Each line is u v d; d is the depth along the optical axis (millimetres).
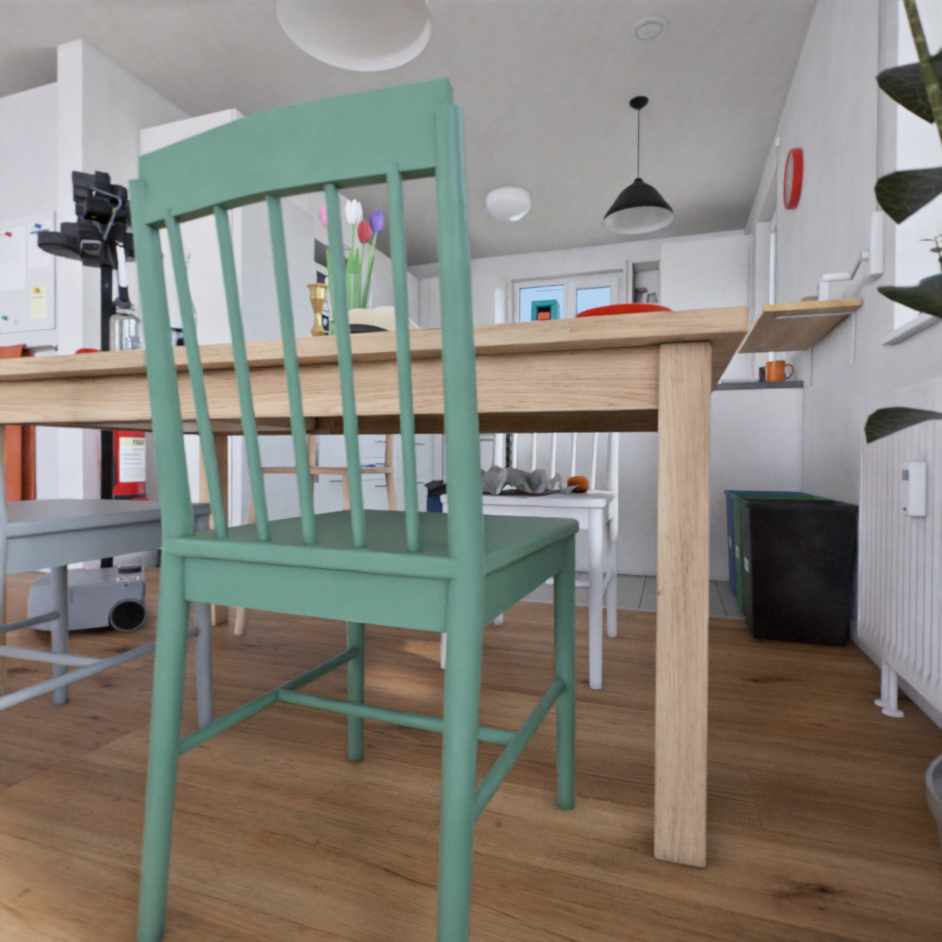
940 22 1489
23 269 2831
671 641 802
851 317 1875
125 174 2861
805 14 2478
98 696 1355
